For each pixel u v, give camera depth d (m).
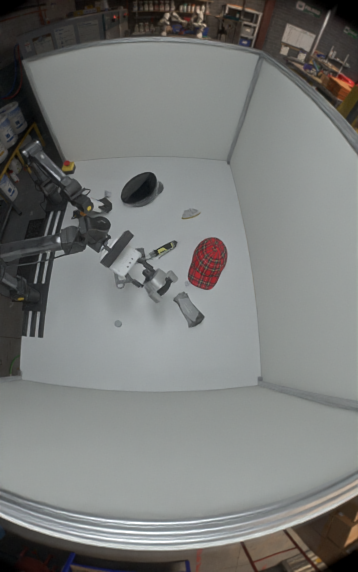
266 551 0.915
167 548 0.088
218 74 0.661
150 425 0.414
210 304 0.928
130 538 0.093
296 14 1.629
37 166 0.760
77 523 0.094
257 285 0.925
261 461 0.224
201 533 0.095
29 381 0.769
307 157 0.488
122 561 0.880
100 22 0.919
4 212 1.636
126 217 1.046
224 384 0.826
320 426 0.292
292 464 0.196
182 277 0.960
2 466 0.160
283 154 0.614
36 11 0.938
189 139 1.071
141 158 1.192
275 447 0.258
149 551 0.955
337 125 0.333
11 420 0.319
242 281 0.967
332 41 1.975
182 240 1.017
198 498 0.159
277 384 0.695
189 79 0.700
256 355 0.866
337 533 0.449
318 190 0.472
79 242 0.589
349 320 0.387
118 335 0.871
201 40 0.489
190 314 0.846
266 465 0.210
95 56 0.547
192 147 1.130
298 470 0.178
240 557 0.908
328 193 0.434
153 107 0.859
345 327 0.399
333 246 0.442
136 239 1.009
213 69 0.638
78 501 0.139
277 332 0.735
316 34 1.982
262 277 0.874
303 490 0.136
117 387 0.805
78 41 1.081
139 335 0.875
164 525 0.106
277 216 0.721
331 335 0.447
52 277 0.934
